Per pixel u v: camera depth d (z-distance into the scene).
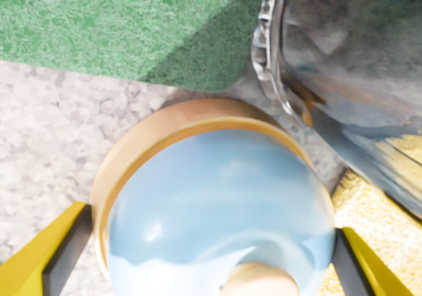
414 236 0.179
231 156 0.104
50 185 0.127
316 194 0.111
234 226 0.098
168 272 0.100
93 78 0.117
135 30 0.084
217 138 0.110
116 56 0.085
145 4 0.083
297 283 0.112
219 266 0.103
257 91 0.134
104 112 0.122
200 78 0.092
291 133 0.144
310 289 0.115
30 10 0.078
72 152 0.124
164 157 0.109
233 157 0.104
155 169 0.107
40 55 0.081
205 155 0.104
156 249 0.099
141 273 0.102
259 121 0.121
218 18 0.088
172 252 0.098
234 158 0.103
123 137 0.125
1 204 0.125
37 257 0.095
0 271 0.090
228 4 0.087
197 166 0.102
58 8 0.079
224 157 0.103
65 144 0.123
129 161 0.114
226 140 0.109
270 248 0.105
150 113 0.126
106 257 0.116
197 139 0.111
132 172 0.117
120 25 0.083
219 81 0.094
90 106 0.120
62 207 0.131
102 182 0.122
